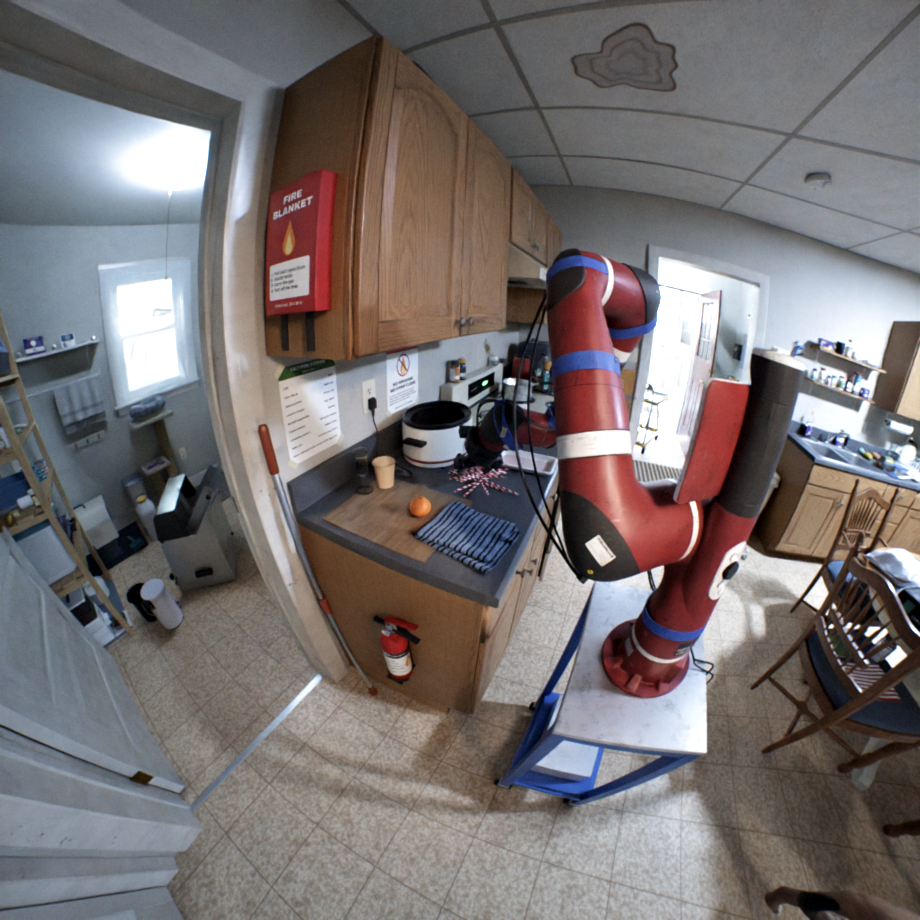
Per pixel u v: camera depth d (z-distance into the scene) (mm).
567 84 758
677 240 1843
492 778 774
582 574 417
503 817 614
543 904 332
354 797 648
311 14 332
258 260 601
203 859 311
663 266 3321
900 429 1102
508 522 894
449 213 751
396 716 1030
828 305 1351
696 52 405
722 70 428
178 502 1533
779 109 464
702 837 405
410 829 561
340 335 590
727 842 365
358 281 541
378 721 994
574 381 418
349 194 474
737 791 498
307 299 541
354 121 406
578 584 1801
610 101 809
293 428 845
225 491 2452
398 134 478
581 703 440
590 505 393
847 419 1508
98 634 798
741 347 2954
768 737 635
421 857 470
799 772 460
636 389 2406
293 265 529
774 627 1171
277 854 394
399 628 791
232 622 1308
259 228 567
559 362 441
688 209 1690
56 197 597
